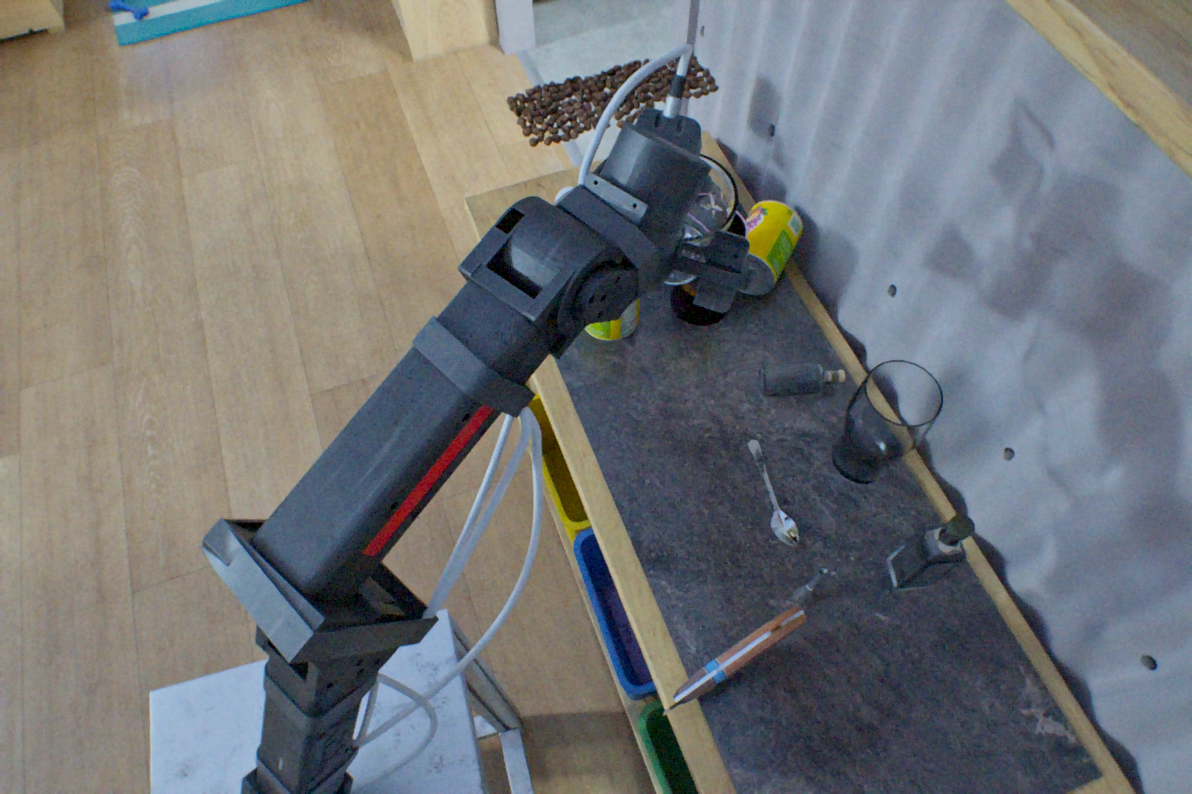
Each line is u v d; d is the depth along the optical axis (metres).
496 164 2.277
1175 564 0.638
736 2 1.007
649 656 0.806
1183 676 0.661
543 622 1.614
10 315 2.015
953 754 0.754
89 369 1.930
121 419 1.858
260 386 1.903
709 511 0.882
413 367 0.422
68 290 2.055
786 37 0.944
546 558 1.683
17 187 2.246
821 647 0.806
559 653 1.583
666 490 0.895
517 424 1.846
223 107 2.411
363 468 0.408
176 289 2.054
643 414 0.945
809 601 0.824
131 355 1.950
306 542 0.400
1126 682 0.738
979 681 0.788
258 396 1.888
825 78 0.898
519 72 2.483
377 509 0.402
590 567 1.538
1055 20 0.375
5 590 1.651
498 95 2.428
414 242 2.129
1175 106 0.332
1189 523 0.612
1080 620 0.764
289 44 2.564
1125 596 0.698
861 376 0.974
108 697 1.542
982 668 0.794
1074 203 0.610
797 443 0.924
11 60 2.537
